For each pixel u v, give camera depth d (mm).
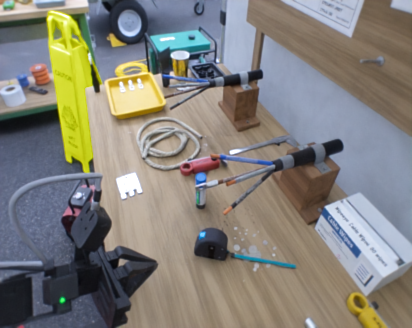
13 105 2205
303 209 680
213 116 985
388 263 518
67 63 1618
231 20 1262
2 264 323
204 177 638
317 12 669
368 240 552
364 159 736
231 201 713
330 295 549
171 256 600
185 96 1077
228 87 917
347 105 751
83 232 350
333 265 594
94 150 839
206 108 1020
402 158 635
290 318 516
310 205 686
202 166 768
